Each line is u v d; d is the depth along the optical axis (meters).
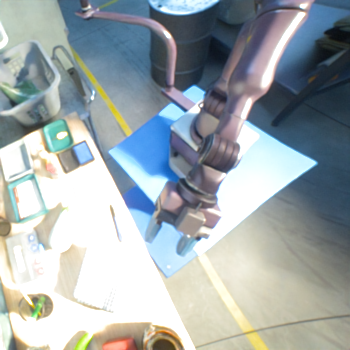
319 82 1.101
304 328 1.013
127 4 2.651
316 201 1.192
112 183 0.836
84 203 0.838
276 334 1.028
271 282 1.108
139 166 0.875
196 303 1.185
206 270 1.240
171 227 1.422
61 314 0.689
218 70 1.806
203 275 1.235
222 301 1.145
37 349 0.610
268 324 1.049
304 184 1.243
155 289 0.628
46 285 0.751
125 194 1.642
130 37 2.362
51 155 0.986
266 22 0.275
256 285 1.123
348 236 1.098
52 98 1.162
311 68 1.261
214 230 0.675
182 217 0.327
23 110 1.149
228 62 0.440
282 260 1.131
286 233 1.174
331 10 1.388
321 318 1.011
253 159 0.720
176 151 0.800
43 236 0.838
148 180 0.837
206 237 0.336
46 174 0.953
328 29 1.251
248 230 1.246
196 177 0.323
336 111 1.358
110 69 2.250
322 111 1.383
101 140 1.930
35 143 1.045
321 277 1.063
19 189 0.954
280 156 0.692
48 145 0.993
